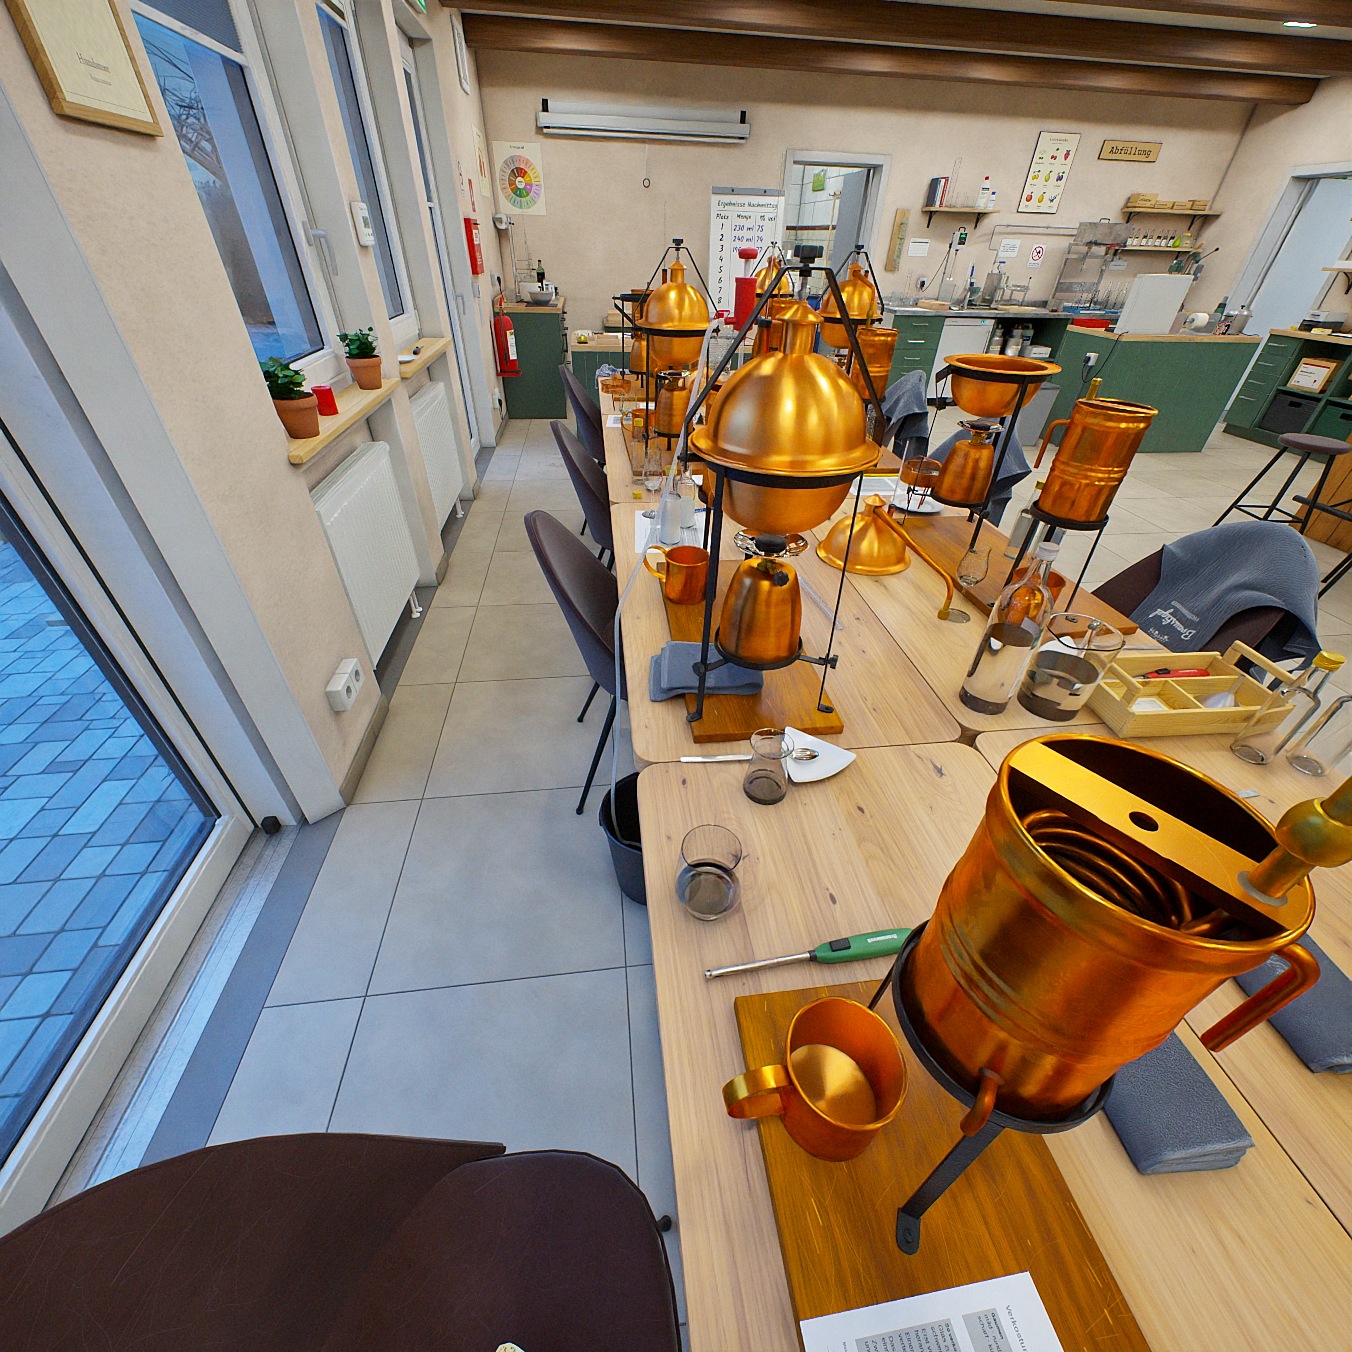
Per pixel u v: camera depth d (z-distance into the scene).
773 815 0.849
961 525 1.700
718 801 0.867
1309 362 5.155
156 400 1.106
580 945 1.461
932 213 5.930
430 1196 0.716
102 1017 1.193
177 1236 0.519
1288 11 3.395
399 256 2.976
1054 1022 0.307
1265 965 0.656
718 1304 0.458
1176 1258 0.486
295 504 1.589
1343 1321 0.460
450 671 2.353
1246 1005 0.308
